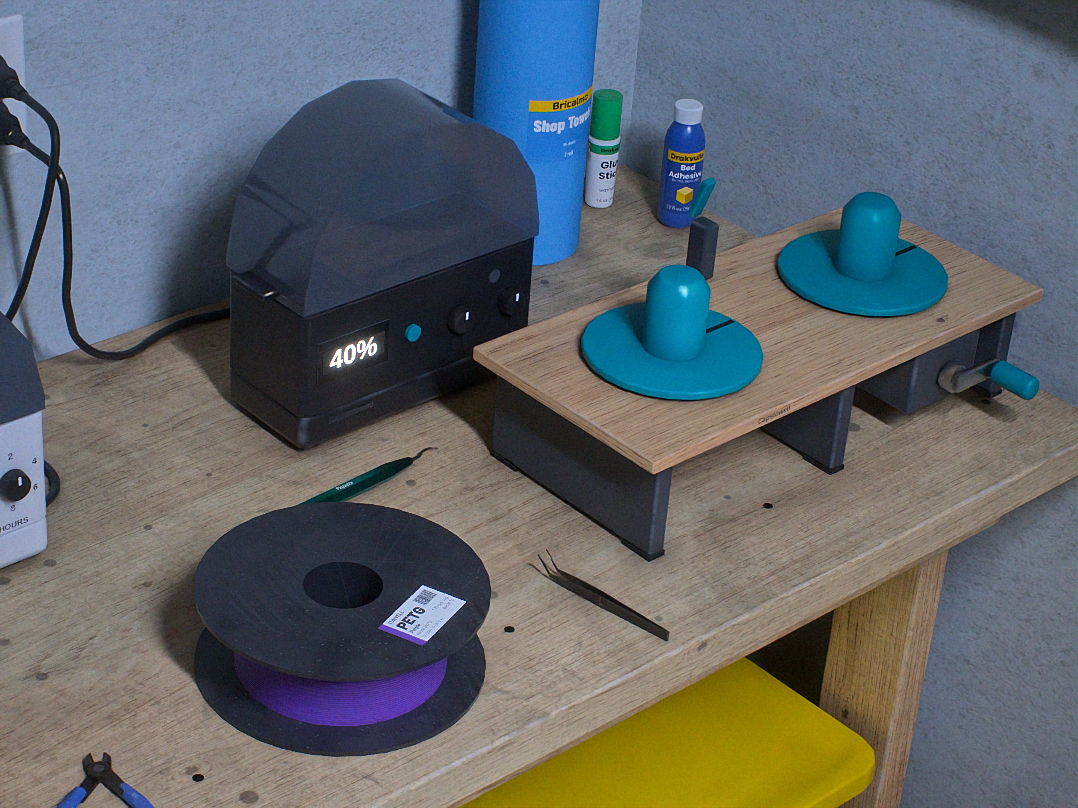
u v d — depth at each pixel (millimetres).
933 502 1881
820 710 2243
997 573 2181
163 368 1972
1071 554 2107
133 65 1922
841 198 2184
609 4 2273
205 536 1773
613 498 1794
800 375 1836
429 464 1877
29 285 1948
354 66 2086
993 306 1953
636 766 2160
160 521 1785
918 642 2165
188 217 2032
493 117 2104
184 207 2024
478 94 2114
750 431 1953
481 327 1946
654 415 1771
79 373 1956
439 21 2131
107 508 1795
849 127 2150
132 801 1510
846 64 2129
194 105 1983
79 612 1683
